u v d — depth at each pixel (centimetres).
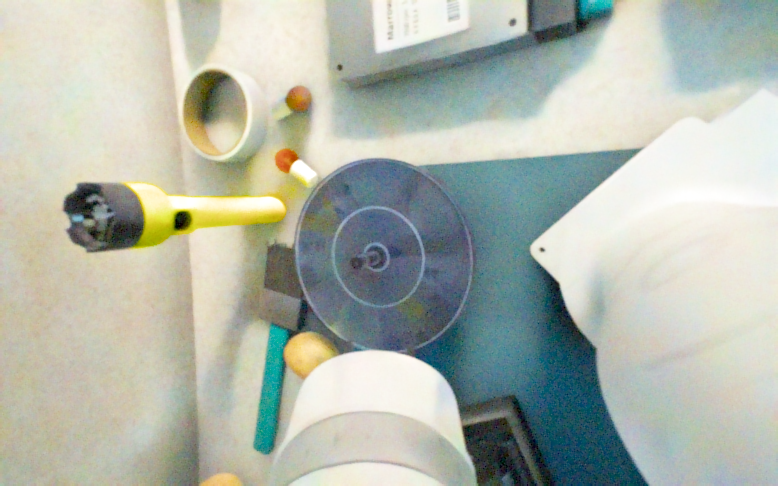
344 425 15.5
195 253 51.0
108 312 45.6
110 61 46.0
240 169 47.2
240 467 50.7
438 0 34.2
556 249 33.9
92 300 44.3
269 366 46.2
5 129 38.6
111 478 46.8
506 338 36.7
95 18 45.0
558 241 33.8
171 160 51.7
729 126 23.7
